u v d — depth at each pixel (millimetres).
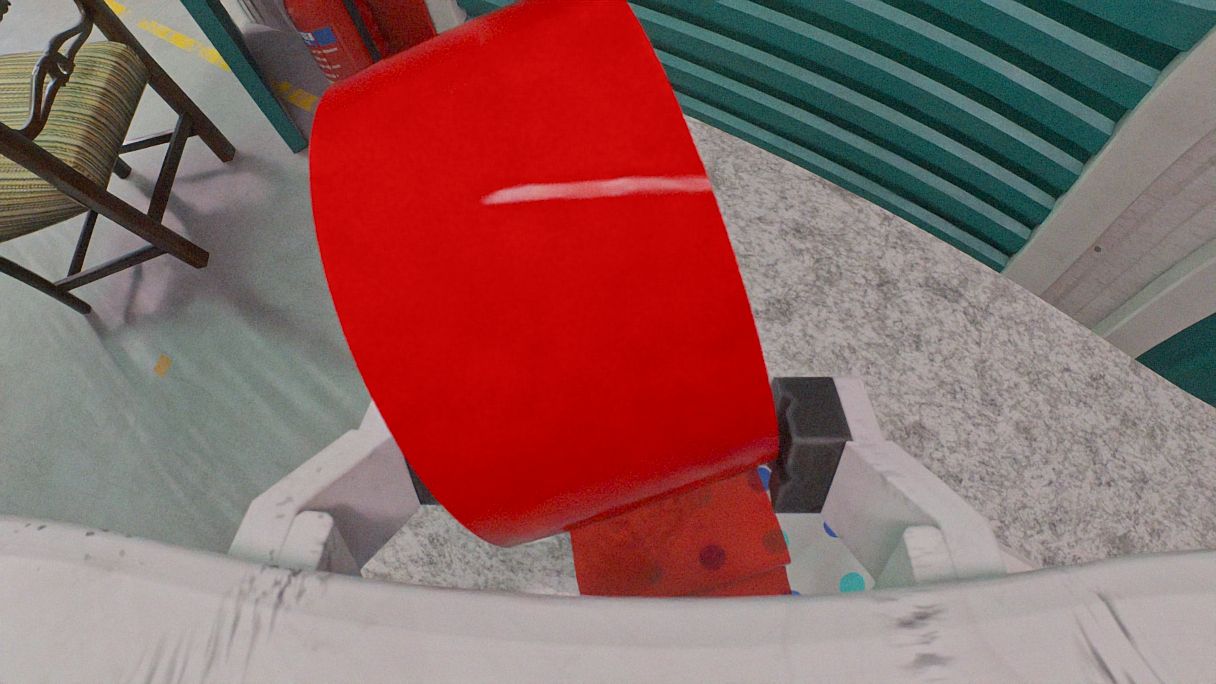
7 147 839
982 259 839
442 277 68
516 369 70
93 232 1485
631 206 67
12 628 51
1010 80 575
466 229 68
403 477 96
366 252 69
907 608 58
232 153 1501
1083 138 564
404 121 72
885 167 822
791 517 348
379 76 79
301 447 1170
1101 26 466
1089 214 620
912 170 800
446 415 72
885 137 775
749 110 897
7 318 1403
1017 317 380
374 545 94
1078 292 772
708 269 68
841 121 820
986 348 374
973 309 385
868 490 87
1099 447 339
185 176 1509
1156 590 55
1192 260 580
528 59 71
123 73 1096
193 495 1147
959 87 645
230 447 1183
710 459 84
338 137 73
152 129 1621
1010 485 339
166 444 1199
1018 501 334
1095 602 54
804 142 904
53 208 996
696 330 70
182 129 1309
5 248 1516
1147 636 51
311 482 81
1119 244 656
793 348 388
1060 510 328
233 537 1106
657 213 67
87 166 1000
